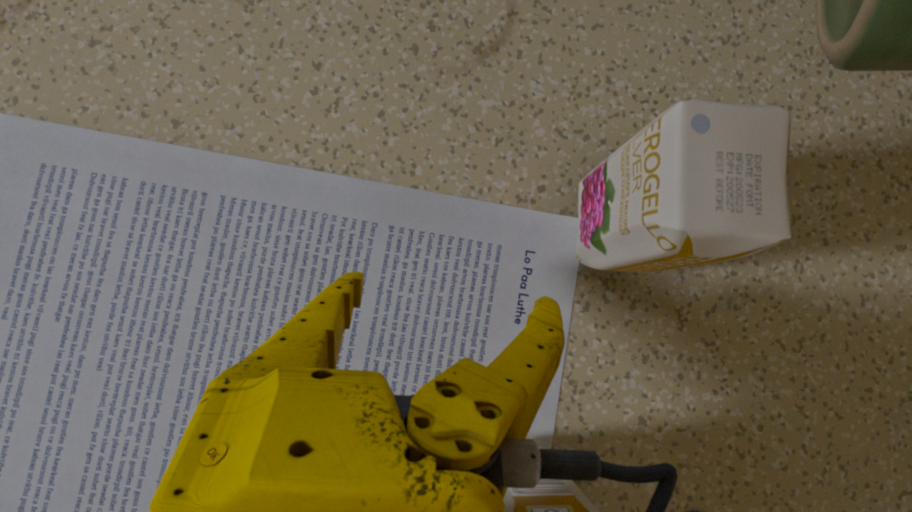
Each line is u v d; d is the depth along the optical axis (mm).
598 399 251
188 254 244
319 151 253
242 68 254
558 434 248
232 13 256
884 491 255
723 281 260
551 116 262
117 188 245
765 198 157
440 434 112
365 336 246
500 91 261
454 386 125
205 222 246
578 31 267
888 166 271
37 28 250
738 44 272
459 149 257
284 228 248
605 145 262
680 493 249
